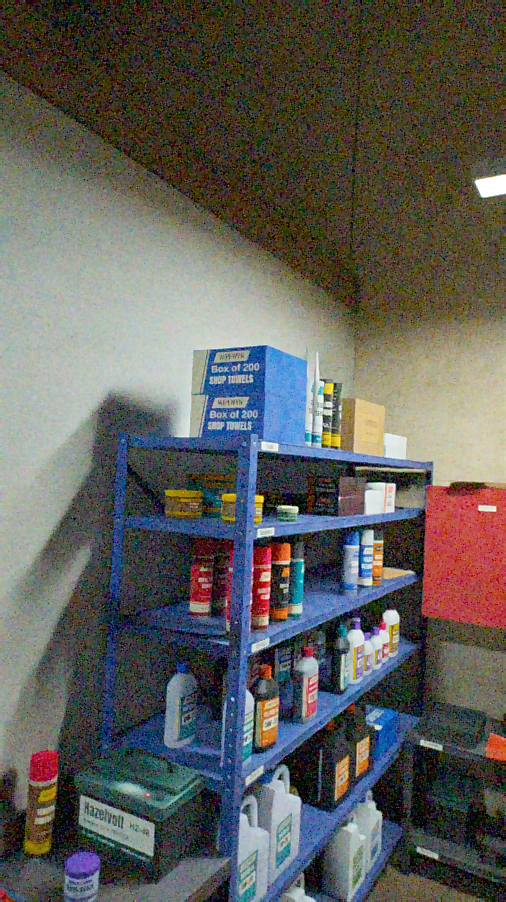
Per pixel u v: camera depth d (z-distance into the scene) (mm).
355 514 2277
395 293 3309
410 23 3348
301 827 2070
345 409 2281
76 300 1669
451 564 2775
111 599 1772
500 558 2672
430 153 3253
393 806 2985
